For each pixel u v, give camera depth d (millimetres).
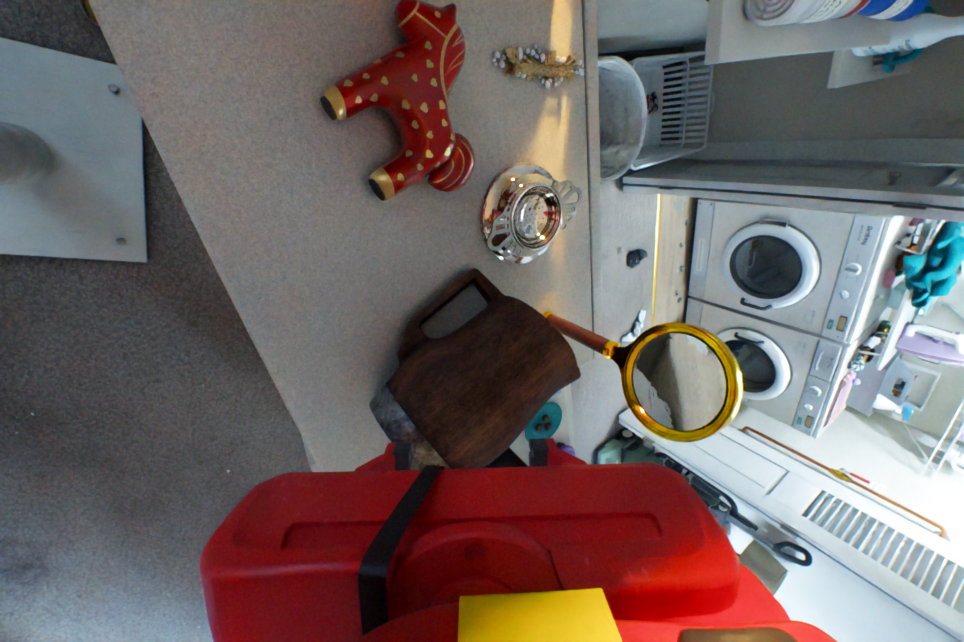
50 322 901
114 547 1142
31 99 758
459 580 123
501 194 390
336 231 327
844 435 2241
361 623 116
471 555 125
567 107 408
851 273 1626
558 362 352
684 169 1659
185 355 1082
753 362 2506
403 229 358
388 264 362
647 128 1745
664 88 1716
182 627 1350
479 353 335
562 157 426
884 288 1749
